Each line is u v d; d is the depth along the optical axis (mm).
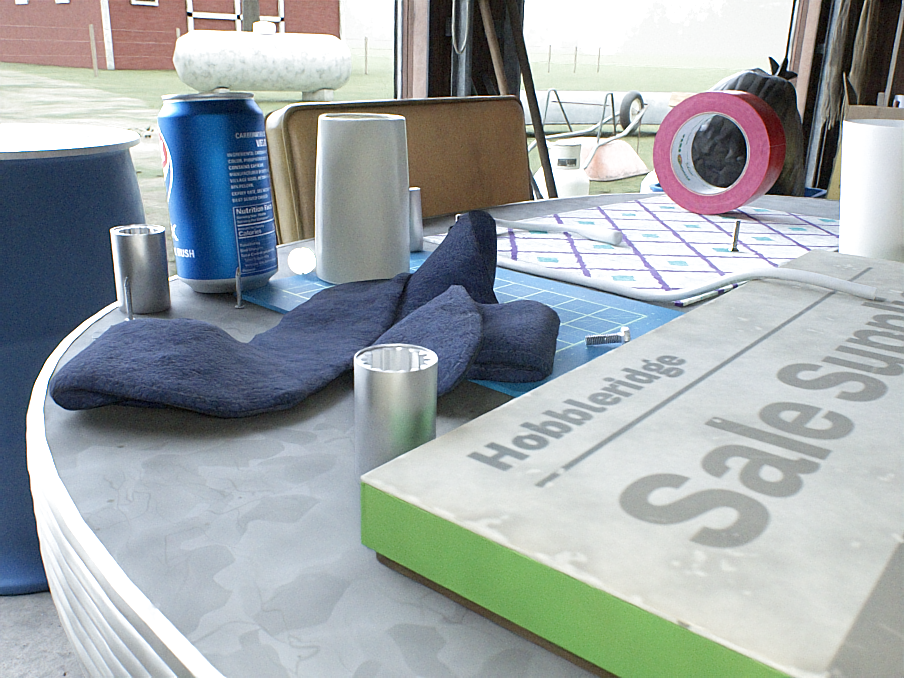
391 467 261
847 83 2020
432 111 888
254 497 300
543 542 223
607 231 700
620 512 239
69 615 295
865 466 270
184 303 520
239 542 273
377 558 264
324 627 234
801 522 236
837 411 312
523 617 226
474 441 280
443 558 240
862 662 182
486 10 2343
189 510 291
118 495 299
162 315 496
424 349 313
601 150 6442
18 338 1321
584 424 295
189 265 522
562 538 225
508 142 993
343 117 567
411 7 2405
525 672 219
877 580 211
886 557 221
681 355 366
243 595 247
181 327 392
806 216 856
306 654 224
